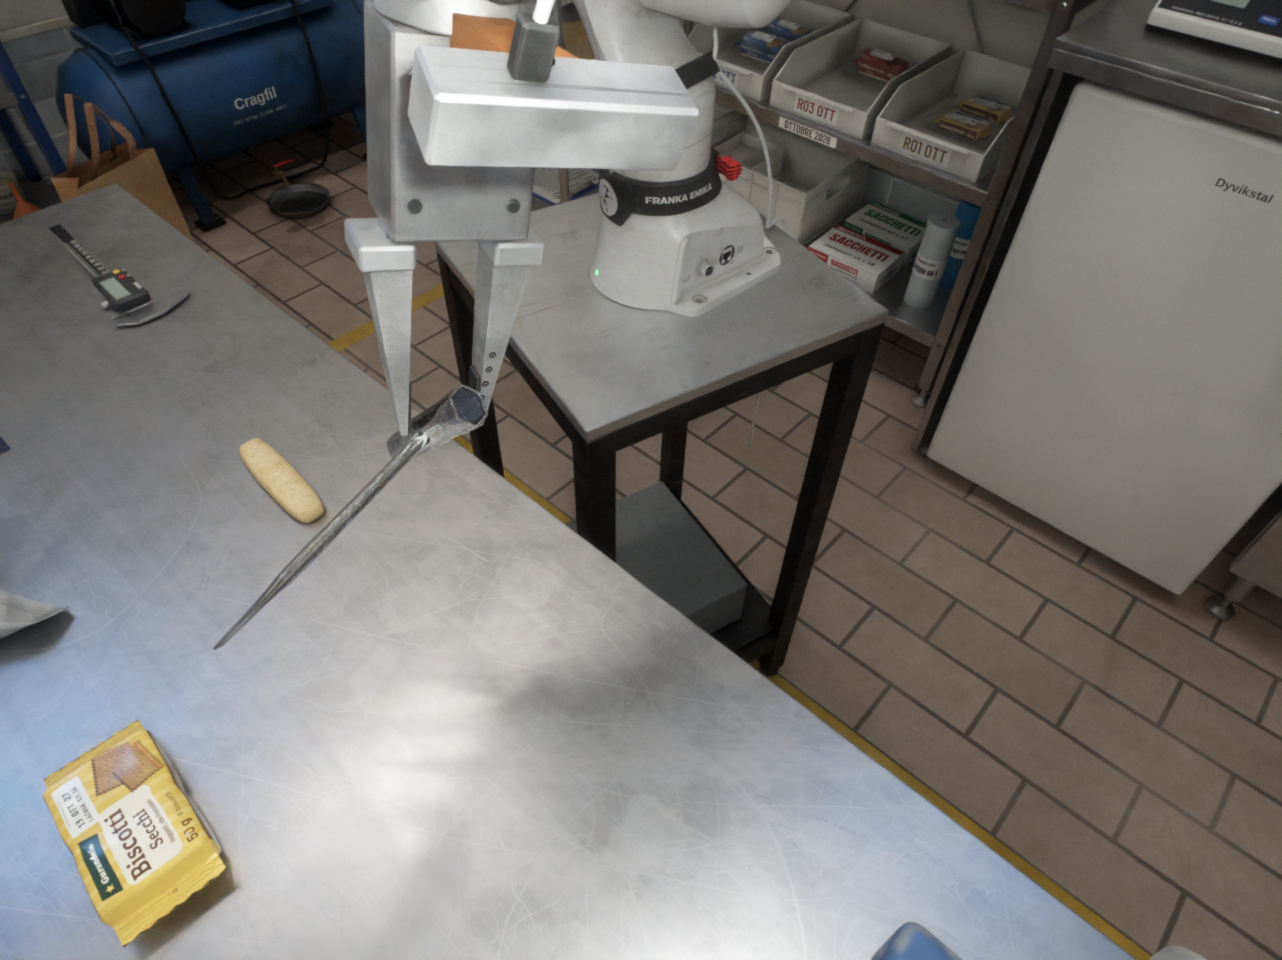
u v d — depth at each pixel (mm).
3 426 687
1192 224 1219
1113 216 1287
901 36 1903
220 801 482
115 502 634
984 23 1800
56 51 2313
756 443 1895
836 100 1855
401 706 525
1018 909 452
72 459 664
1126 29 1227
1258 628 1583
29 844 464
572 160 270
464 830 474
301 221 2499
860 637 1551
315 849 465
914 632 1561
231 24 2273
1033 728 1434
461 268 946
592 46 756
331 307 2211
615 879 458
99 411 702
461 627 565
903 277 2010
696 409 842
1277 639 1567
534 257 405
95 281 801
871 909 450
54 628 558
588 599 583
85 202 930
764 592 1616
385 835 471
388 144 339
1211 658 1536
